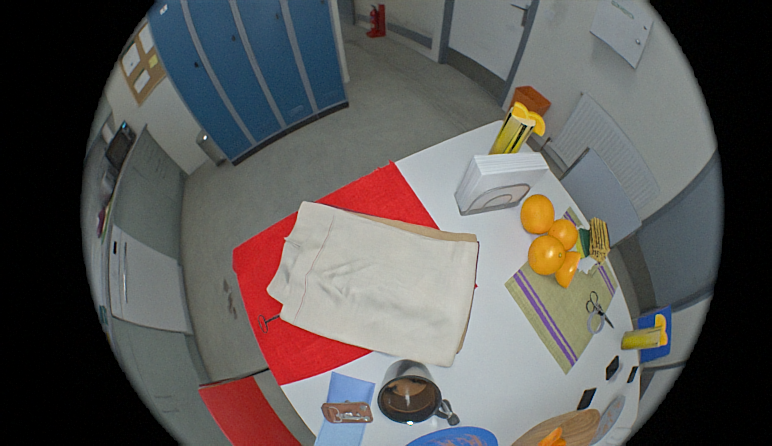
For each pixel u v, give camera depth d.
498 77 1.577
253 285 0.319
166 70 0.353
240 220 1.167
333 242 0.338
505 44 1.259
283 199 1.242
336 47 1.100
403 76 1.902
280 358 0.261
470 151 0.465
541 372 0.246
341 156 1.393
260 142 1.375
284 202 1.232
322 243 0.335
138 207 0.531
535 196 0.340
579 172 0.508
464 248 0.304
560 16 0.613
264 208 1.211
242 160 1.394
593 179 0.466
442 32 1.698
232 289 0.954
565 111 1.107
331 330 0.259
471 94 1.781
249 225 1.153
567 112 1.095
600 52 0.544
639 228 0.329
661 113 0.317
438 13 1.534
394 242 0.339
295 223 0.355
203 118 0.855
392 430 0.210
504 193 0.351
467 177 0.331
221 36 0.522
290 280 0.303
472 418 0.217
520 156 0.299
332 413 0.206
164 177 0.909
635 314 0.766
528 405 0.213
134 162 0.480
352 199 0.403
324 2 0.747
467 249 0.301
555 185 0.430
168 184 0.989
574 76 0.862
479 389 0.246
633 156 0.652
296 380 0.245
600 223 0.306
